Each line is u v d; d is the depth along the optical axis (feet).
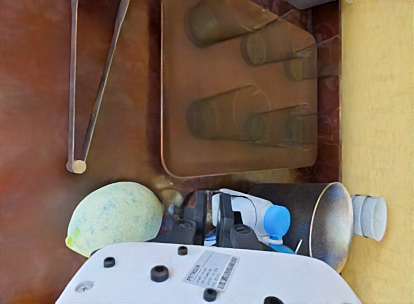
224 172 1.325
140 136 1.099
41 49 0.868
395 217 1.699
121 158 1.047
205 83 1.296
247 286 0.285
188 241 0.420
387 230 1.732
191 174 1.197
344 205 1.428
